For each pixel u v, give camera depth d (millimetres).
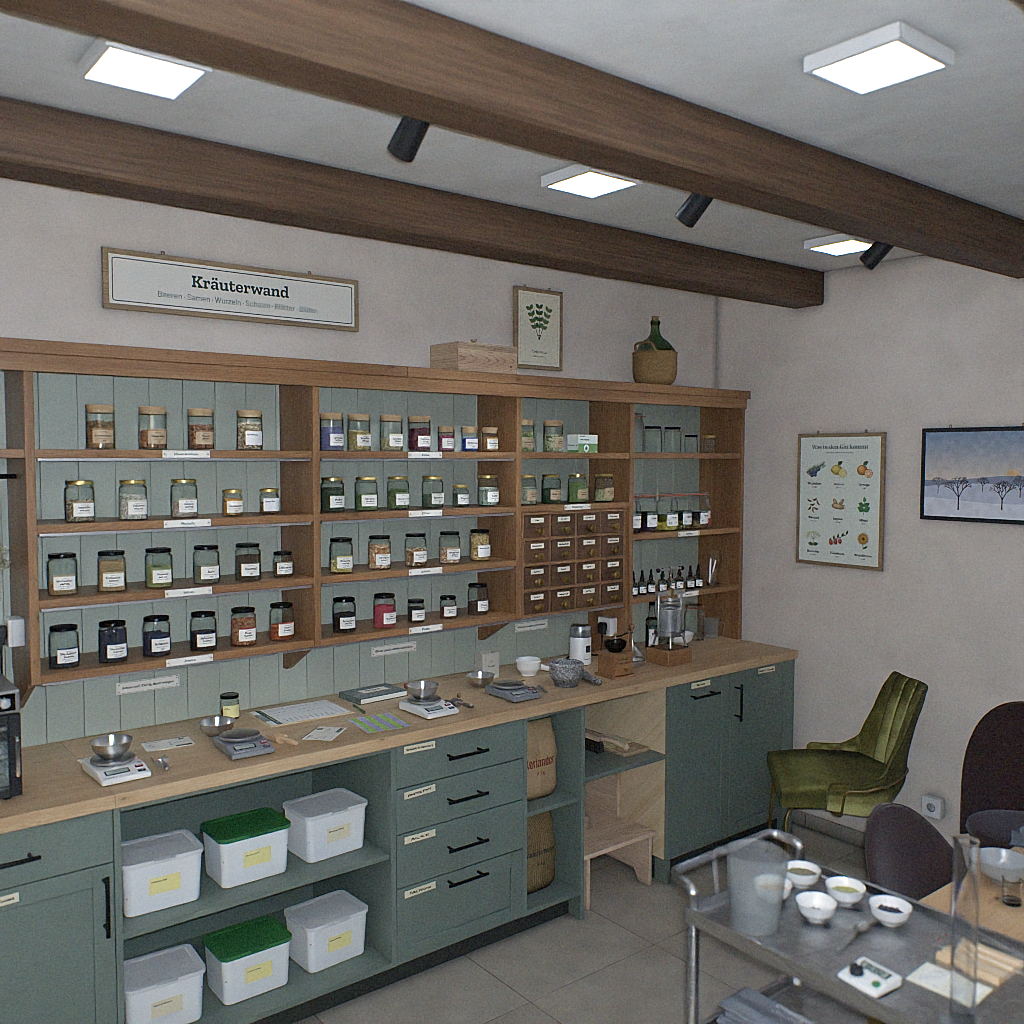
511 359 3836
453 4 1838
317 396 3259
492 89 1962
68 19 1559
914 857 2609
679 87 2248
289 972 3115
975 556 3963
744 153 2477
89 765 2711
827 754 4195
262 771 2834
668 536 4412
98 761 2705
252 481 3409
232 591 3104
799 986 2252
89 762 2736
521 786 3498
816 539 4542
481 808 3386
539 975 3318
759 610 4835
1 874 2421
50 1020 2518
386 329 3742
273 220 2908
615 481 4301
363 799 3225
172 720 3266
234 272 3332
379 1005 3134
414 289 3815
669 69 2143
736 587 4743
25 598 2758
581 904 3718
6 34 1973
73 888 2532
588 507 4082
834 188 2736
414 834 3210
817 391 4529
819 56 2045
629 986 3250
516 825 3492
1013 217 3440
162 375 2899
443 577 3949
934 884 2612
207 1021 2844
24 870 2455
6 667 2936
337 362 3263
